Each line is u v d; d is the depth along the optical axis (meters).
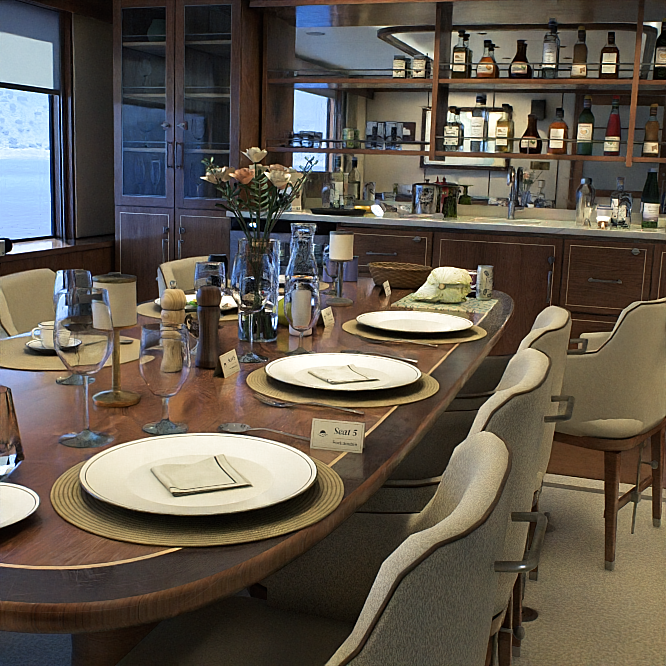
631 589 2.496
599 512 3.062
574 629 2.268
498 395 1.439
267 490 1.114
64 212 5.042
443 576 0.853
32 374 1.711
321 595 1.349
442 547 0.852
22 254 4.295
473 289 2.927
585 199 4.380
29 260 4.370
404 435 1.396
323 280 3.192
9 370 1.737
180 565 0.923
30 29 4.628
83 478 1.100
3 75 4.462
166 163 4.807
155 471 1.154
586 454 3.693
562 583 2.523
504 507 0.991
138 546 0.965
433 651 0.871
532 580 2.534
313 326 2.311
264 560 0.953
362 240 4.382
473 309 2.654
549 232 4.066
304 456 1.210
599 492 3.255
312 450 1.310
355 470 1.229
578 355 2.563
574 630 2.263
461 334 2.247
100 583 0.877
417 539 0.862
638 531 2.906
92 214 5.221
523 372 1.725
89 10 4.856
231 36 4.615
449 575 0.859
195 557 0.943
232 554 0.953
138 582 0.882
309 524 1.034
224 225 4.805
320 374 1.709
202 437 1.285
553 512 3.052
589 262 4.050
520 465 1.474
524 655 2.139
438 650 0.876
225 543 0.974
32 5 4.624
